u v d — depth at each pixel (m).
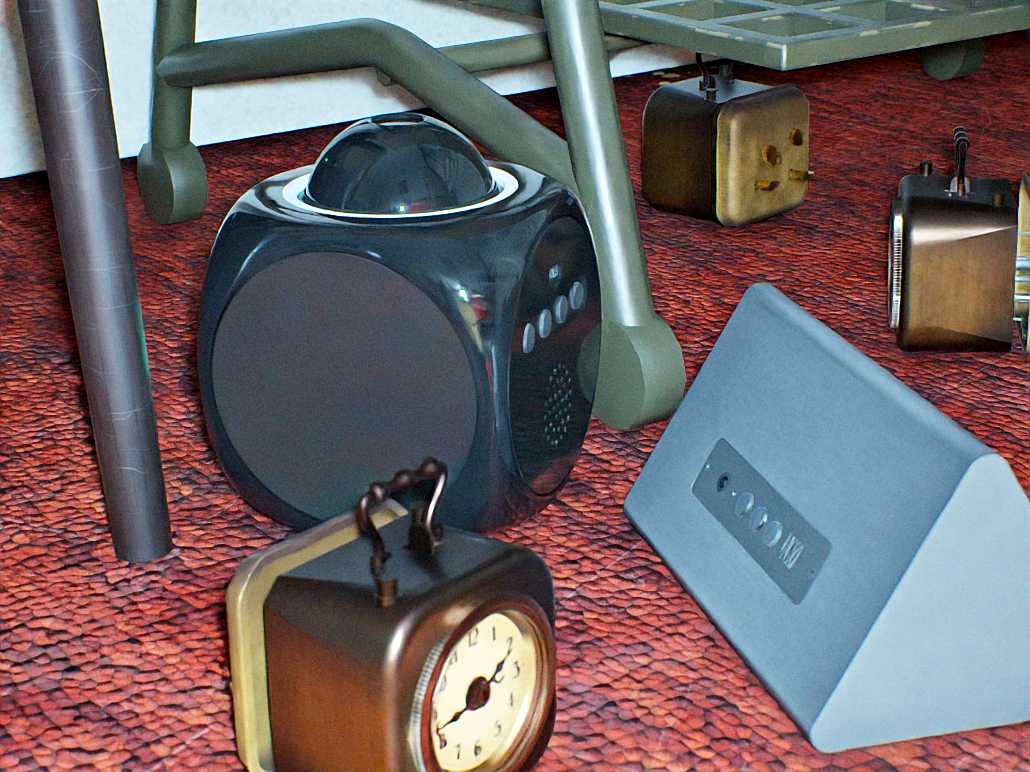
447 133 0.649
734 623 0.573
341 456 0.640
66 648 0.592
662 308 0.873
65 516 0.682
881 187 1.049
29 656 0.588
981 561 0.519
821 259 0.934
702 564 0.601
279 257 0.626
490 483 0.629
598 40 0.722
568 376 0.673
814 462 0.571
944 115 1.197
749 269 0.922
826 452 0.568
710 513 0.609
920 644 0.522
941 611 0.520
